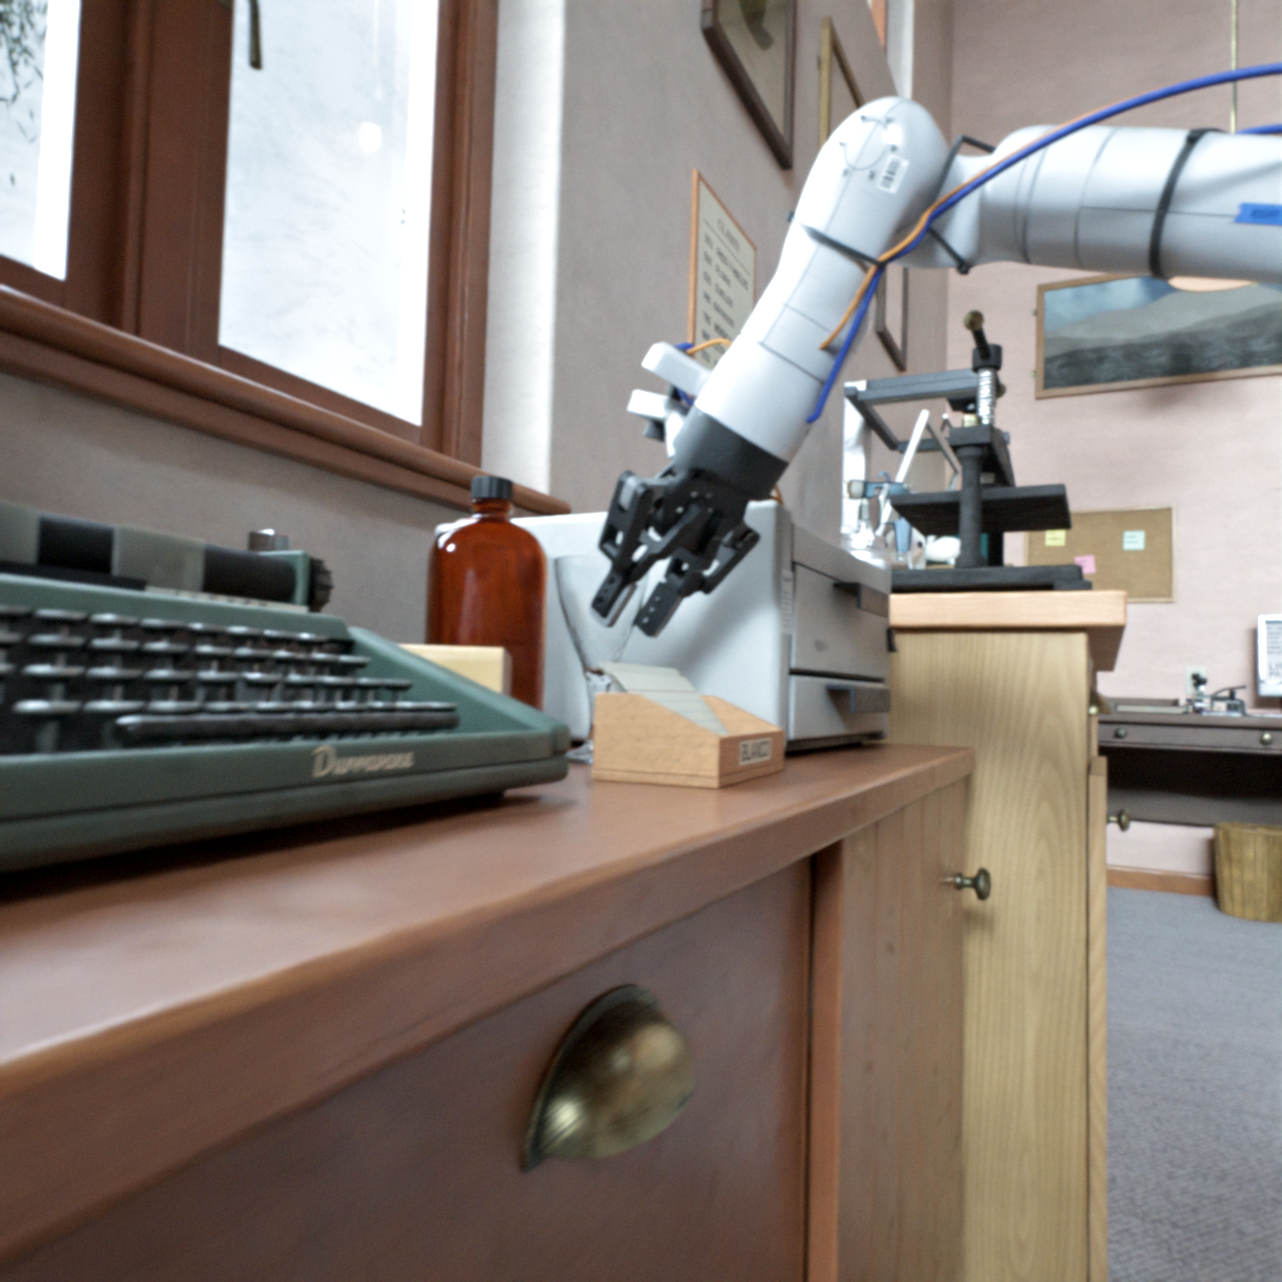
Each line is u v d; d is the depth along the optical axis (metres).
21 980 0.158
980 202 0.519
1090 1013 1.054
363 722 0.330
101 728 0.344
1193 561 3.990
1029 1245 1.065
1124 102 0.431
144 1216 0.174
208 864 0.259
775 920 0.507
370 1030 0.184
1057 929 1.071
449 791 0.355
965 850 1.119
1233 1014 2.402
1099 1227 1.038
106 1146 0.136
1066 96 4.330
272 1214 0.201
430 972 0.200
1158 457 4.072
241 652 0.359
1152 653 4.035
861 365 2.923
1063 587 1.084
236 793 0.262
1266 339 3.918
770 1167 0.500
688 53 1.706
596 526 0.807
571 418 1.337
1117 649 1.480
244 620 0.412
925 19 3.887
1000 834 1.104
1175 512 4.015
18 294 0.625
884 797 0.615
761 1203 0.487
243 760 0.263
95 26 0.850
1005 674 1.112
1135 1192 1.508
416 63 1.291
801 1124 0.551
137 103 0.864
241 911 0.208
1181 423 4.042
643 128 1.542
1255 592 3.886
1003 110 4.448
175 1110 0.146
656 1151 0.373
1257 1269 1.317
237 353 0.986
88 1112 0.134
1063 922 1.069
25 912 0.203
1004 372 4.371
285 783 0.278
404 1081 0.238
